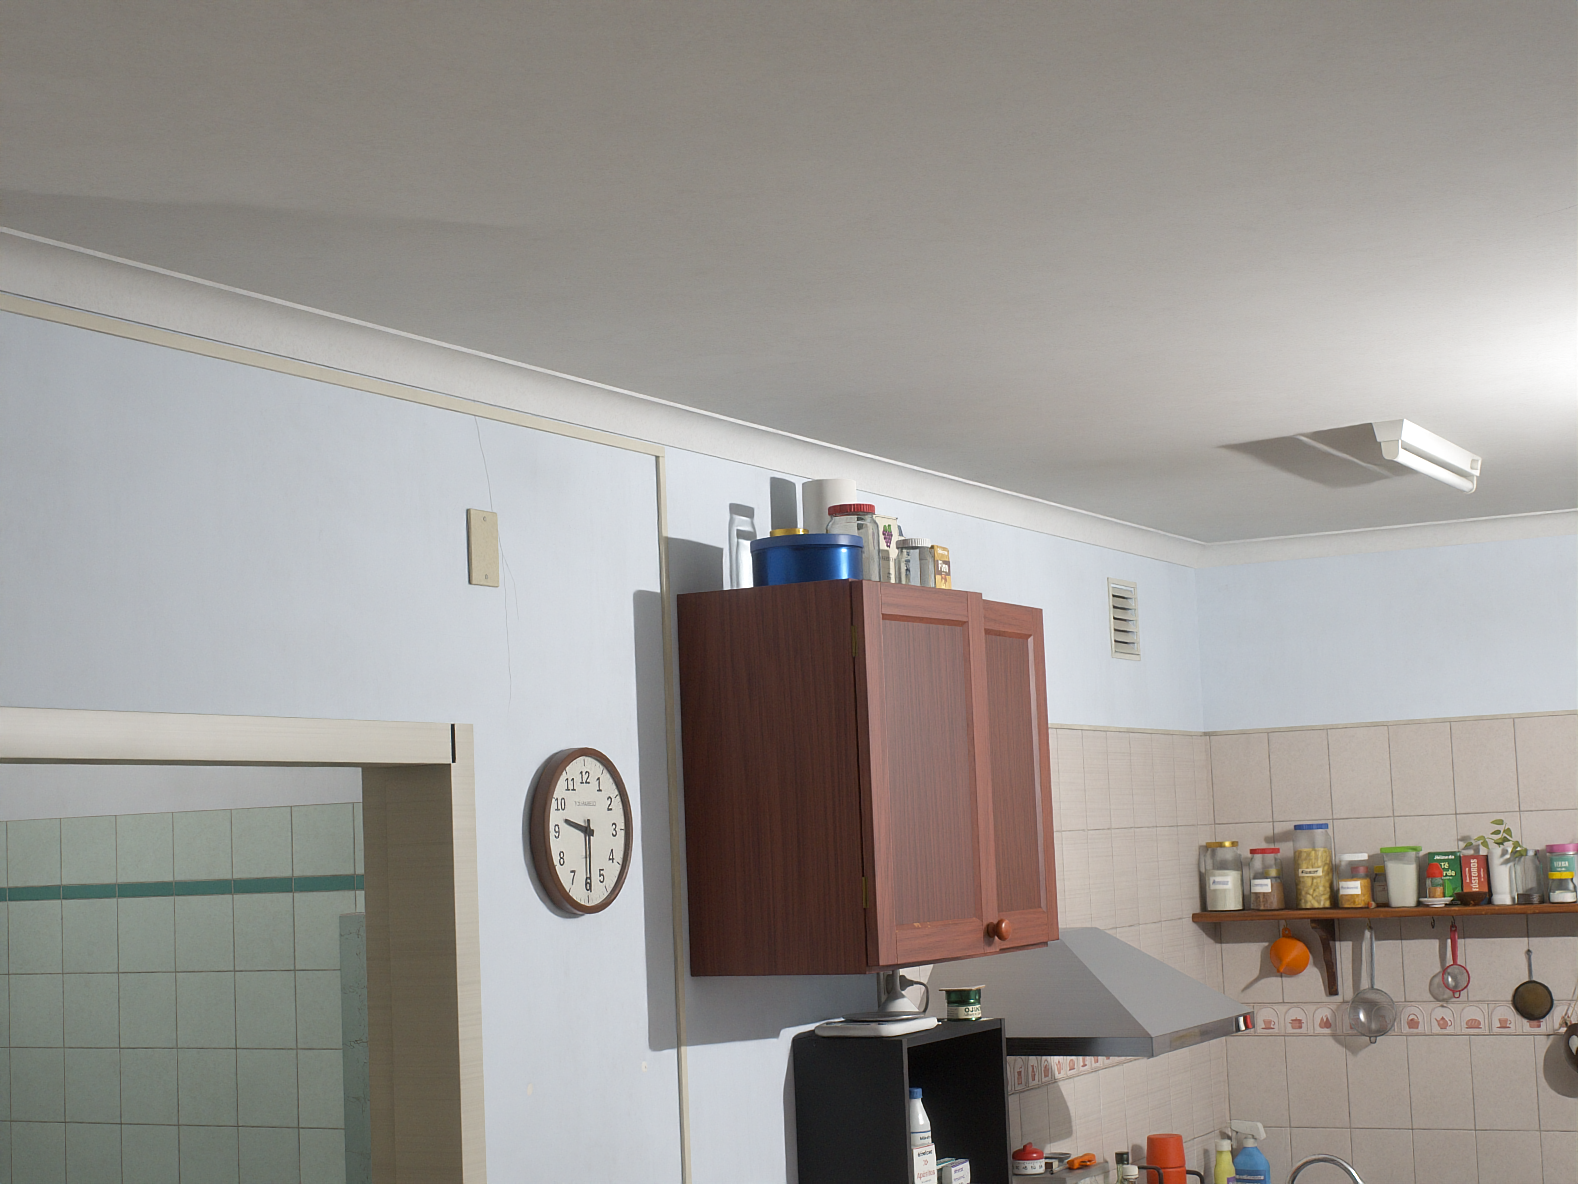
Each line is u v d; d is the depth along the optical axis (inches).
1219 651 253.24
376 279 121.94
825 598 157.01
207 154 99.16
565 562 150.79
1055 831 216.14
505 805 143.12
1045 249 121.47
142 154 98.77
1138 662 238.05
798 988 172.53
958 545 202.80
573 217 111.55
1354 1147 243.51
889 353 146.10
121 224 109.41
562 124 97.13
